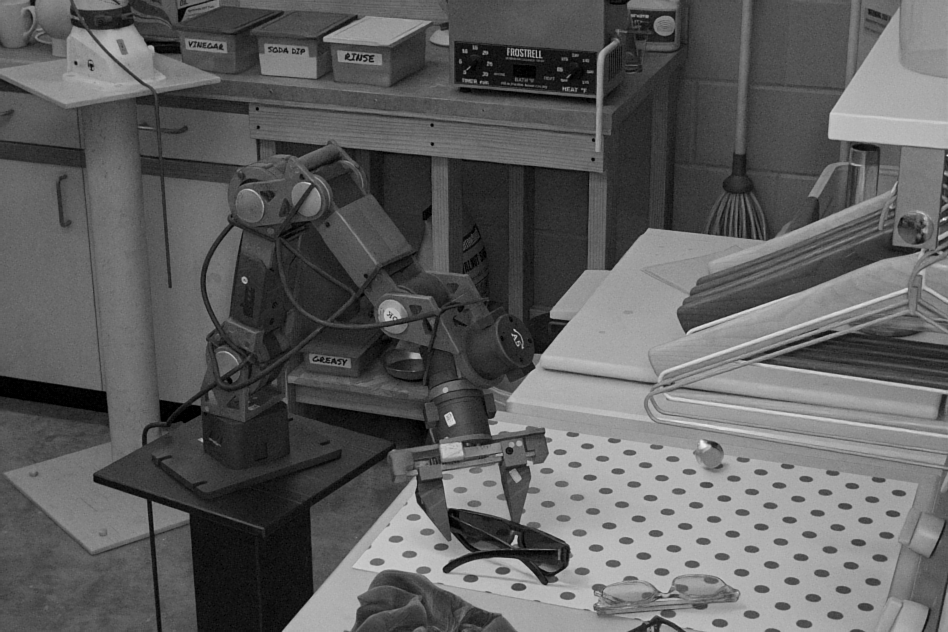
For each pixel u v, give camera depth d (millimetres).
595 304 2407
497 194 4327
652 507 1905
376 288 1820
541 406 2164
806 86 3976
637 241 2648
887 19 3328
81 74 3554
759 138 4054
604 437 2067
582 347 2267
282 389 2014
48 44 4036
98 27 3509
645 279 2496
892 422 1423
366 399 3994
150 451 2048
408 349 1852
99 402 4318
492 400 1824
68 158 3988
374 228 1833
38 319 4178
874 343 1579
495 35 3537
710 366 1385
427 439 1879
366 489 3939
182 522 3781
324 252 4223
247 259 1893
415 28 3729
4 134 4026
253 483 1967
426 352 1834
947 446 2044
